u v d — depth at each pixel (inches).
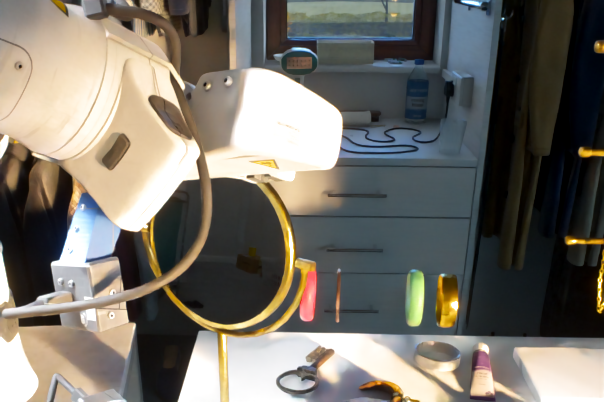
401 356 38.35
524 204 84.47
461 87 79.81
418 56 100.07
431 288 84.54
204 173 15.99
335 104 98.21
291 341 40.05
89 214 16.36
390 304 85.85
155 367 107.12
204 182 15.94
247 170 18.68
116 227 16.57
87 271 15.74
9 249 87.47
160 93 15.26
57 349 41.03
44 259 87.89
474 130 79.04
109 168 15.14
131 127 14.80
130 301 91.97
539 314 110.48
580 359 36.28
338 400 34.57
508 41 86.27
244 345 39.70
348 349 39.13
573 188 81.26
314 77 96.76
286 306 86.91
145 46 15.62
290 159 16.32
